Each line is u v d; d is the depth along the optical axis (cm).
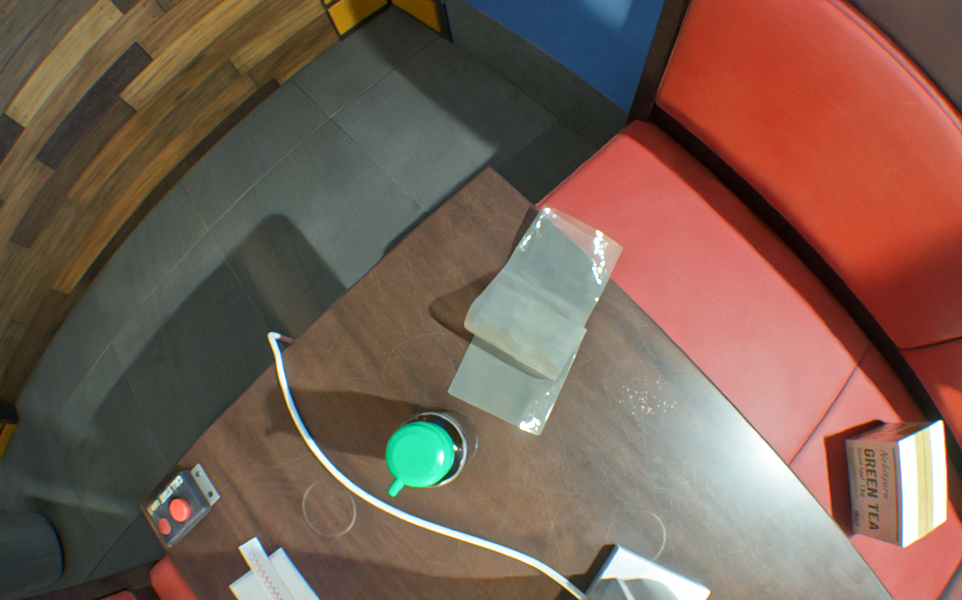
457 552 39.7
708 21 48.8
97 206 119.8
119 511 114.8
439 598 38.6
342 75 146.9
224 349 125.3
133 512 114.4
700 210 75.1
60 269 120.4
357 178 135.0
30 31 60.2
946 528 53.8
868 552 56.5
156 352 127.3
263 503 42.1
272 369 45.6
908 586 52.4
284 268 129.8
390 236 129.0
